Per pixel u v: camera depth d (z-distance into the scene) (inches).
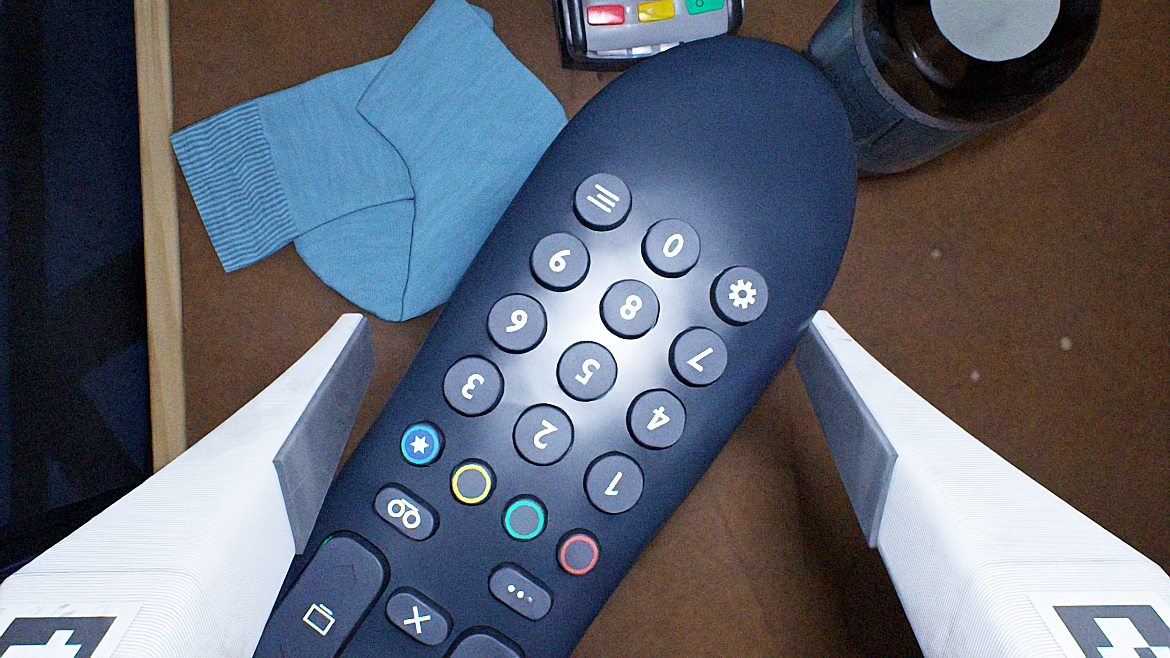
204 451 3.99
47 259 48.27
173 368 13.94
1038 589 3.10
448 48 13.69
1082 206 14.85
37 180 48.40
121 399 48.21
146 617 2.99
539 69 14.42
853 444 4.55
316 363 4.88
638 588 14.20
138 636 2.92
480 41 13.85
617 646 14.14
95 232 48.47
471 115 13.82
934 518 3.60
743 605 14.28
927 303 14.64
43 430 47.92
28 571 3.19
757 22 14.66
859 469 4.45
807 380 5.48
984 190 14.77
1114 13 15.01
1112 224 14.87
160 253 14.00
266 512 3.88
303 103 14.05
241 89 14.14
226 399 13.95
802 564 14.36
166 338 13.95
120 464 48.08
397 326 14.14
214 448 4.01
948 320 14.65
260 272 14.05
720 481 14.34
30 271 48.20
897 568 4.01
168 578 3.16
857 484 4.49
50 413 47.98
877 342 14.57
